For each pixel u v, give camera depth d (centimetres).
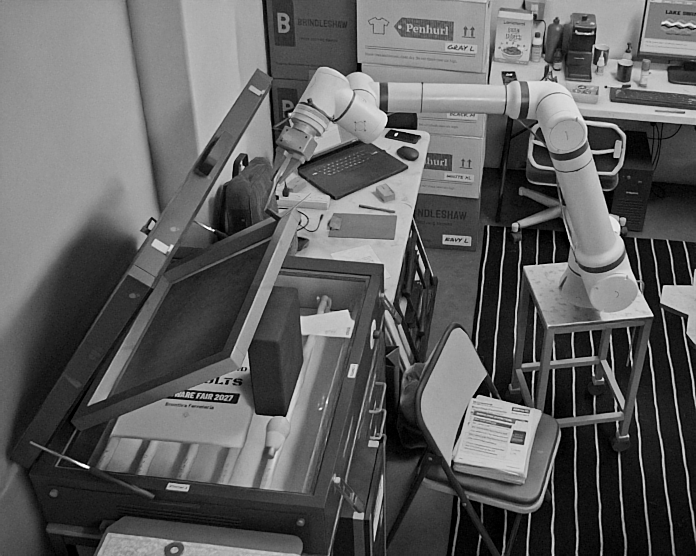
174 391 204.1
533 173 435.8
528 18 449.7
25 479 216.5
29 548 220.3
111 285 260.2
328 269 272.5
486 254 450.7
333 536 216.9
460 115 411.0
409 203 351.9
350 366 238.2
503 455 278.8
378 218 341.9
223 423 219.8
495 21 472.0
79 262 238.4
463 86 261.9
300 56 404.8
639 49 454.9
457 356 289.7
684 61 456.4
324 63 405.8
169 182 287.7
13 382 208.0
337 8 390.7
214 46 284.8
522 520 318.8
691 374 384.8
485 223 474.4
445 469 266.9
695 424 360.7
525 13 454.7
